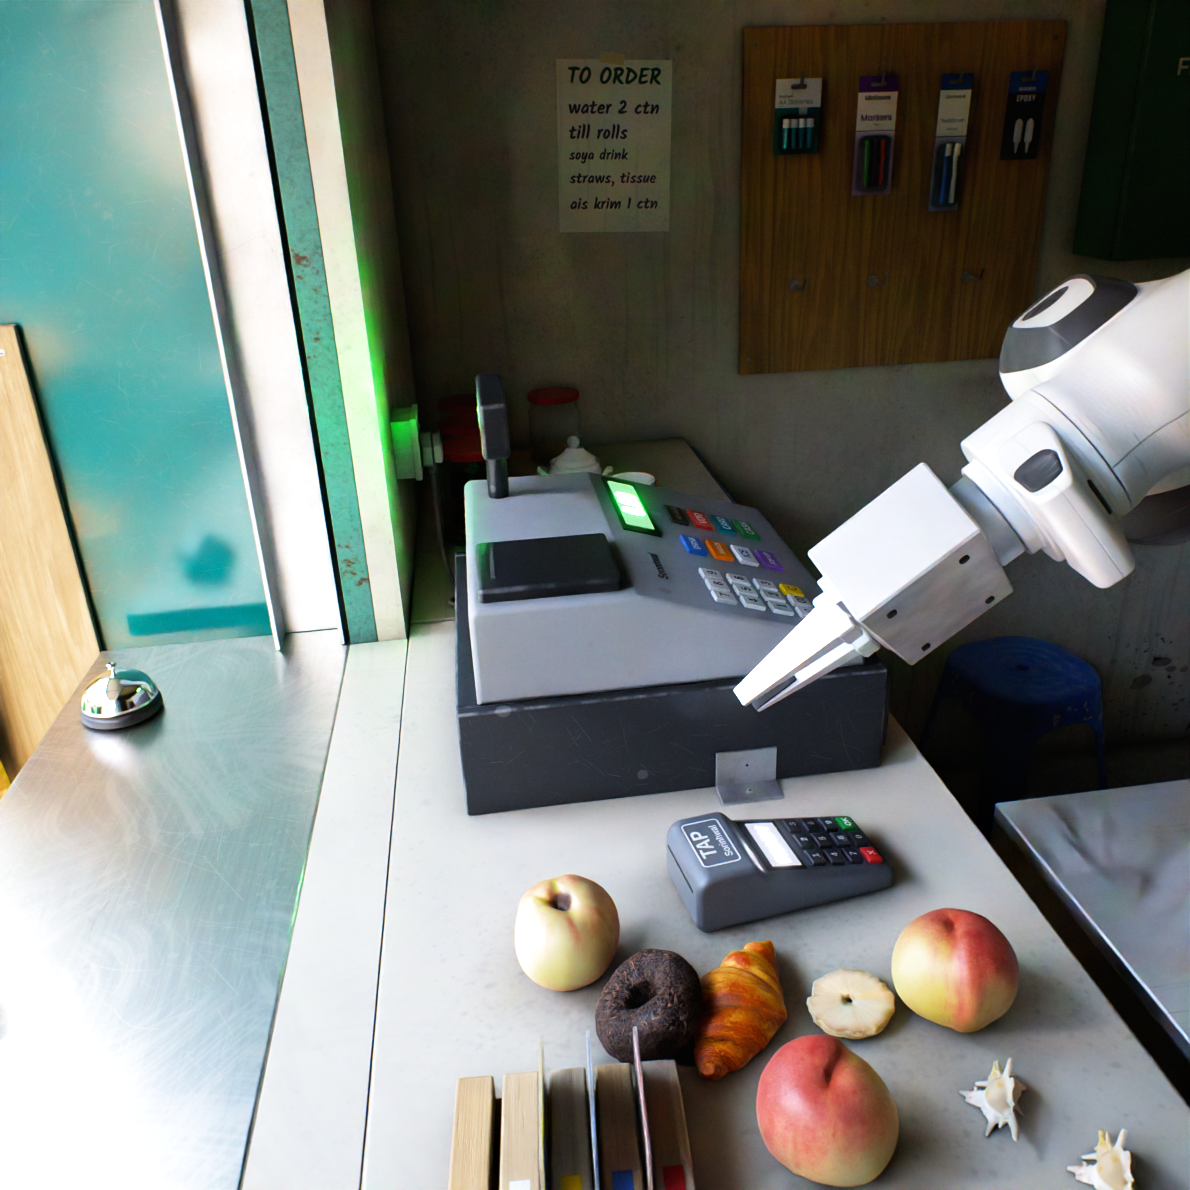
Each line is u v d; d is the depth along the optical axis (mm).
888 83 1868
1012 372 643
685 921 832
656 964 716
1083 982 760
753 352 2075
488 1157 616
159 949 823
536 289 1974
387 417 1333
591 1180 601
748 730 978
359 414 1195
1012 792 2034
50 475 1258
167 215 1178
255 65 1052
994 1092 659
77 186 1153
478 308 1972
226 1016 757
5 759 1396
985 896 847
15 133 1124
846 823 893
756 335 2062
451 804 988
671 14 1824
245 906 866
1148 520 646
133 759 1078
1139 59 1849
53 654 1348
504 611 904
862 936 810
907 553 545
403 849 928
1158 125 1880
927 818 944
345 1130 667
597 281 1986
